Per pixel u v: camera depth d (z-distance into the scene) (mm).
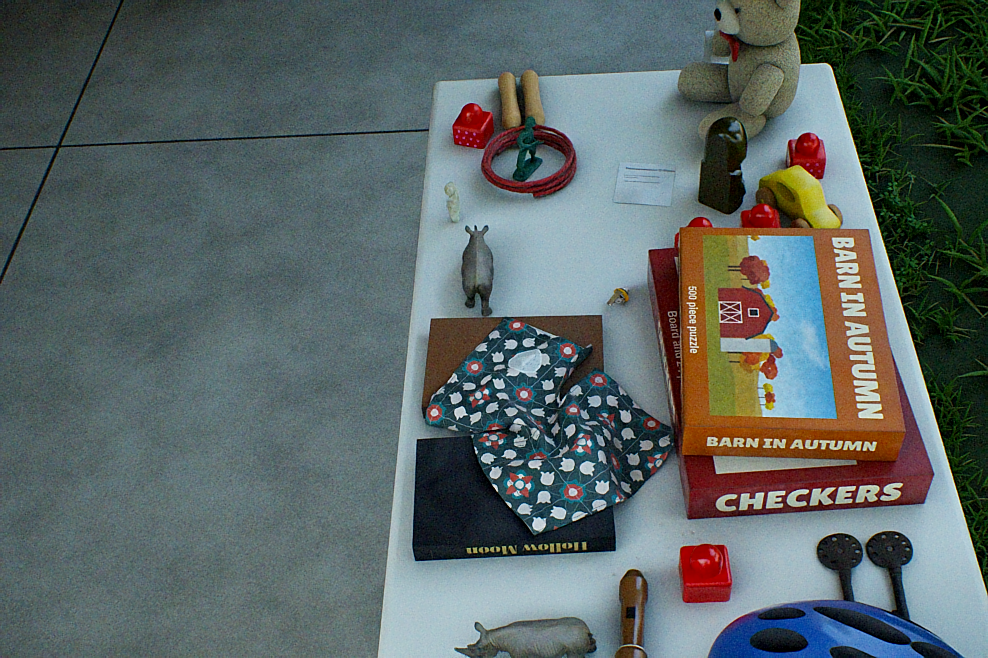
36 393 2413
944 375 2279
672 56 3061
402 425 1348
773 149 1630
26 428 2351
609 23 3185
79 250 2705
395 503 1274
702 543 1210
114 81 3162
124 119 3041
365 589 2047
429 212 1591
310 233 2689
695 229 1378
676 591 1175
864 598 1155
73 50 3280
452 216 1562
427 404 1335
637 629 1121
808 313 1276
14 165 2941
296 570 2083
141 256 2676
